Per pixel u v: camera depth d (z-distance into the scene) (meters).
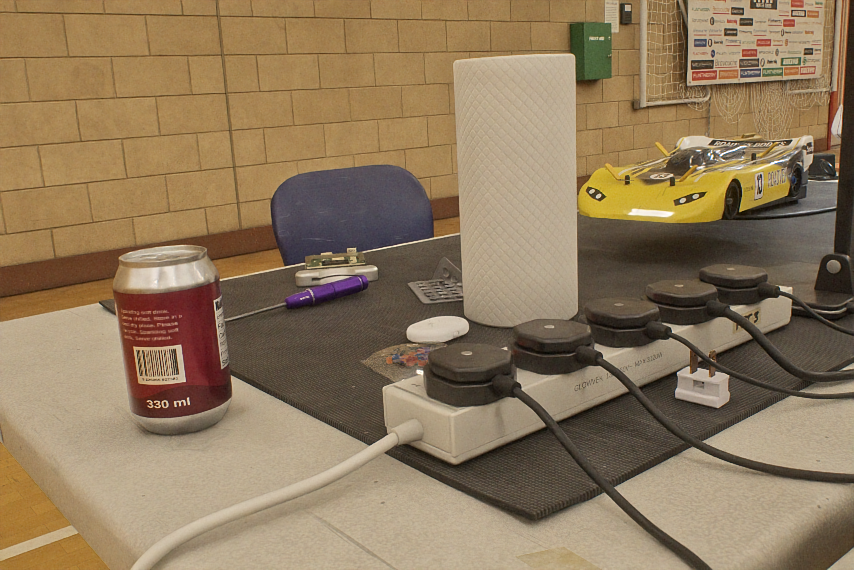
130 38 4.628
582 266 0.944
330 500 0.435
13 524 1.955
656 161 1.073
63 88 4.441
